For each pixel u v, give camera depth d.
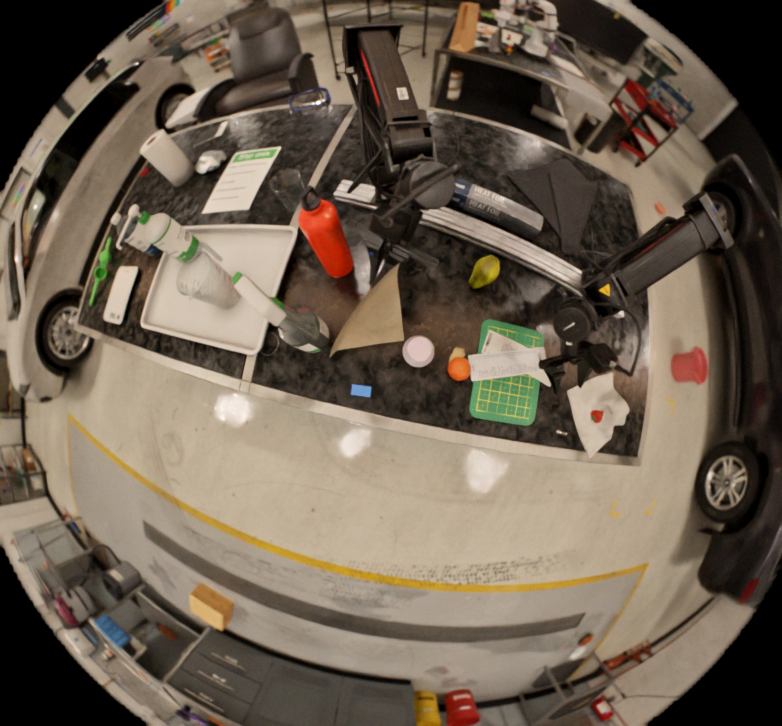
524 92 1.276
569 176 0.616
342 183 0.580
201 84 1.804
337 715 0.688
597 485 1.315
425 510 1.315
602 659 1.092
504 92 1.264
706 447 1.314
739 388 0.957
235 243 0.589
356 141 0.626
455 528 1.303
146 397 1.367
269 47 0.783
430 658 1.191
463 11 0.448
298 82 0.898
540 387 0.558
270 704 0.625
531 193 0.603
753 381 0.799
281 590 1.254
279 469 1.334
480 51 0.722
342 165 0.615
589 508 1.301
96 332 0.575
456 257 0.586
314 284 0.580
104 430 1.338
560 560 1.268
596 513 1.296
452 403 0.555
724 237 0.136
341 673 1.139
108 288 0.591
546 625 1.204
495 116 1.222
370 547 1.293
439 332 0.569
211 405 1.365
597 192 0.617
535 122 1.226
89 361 1.393
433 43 1.789
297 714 0.611
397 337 0.567
